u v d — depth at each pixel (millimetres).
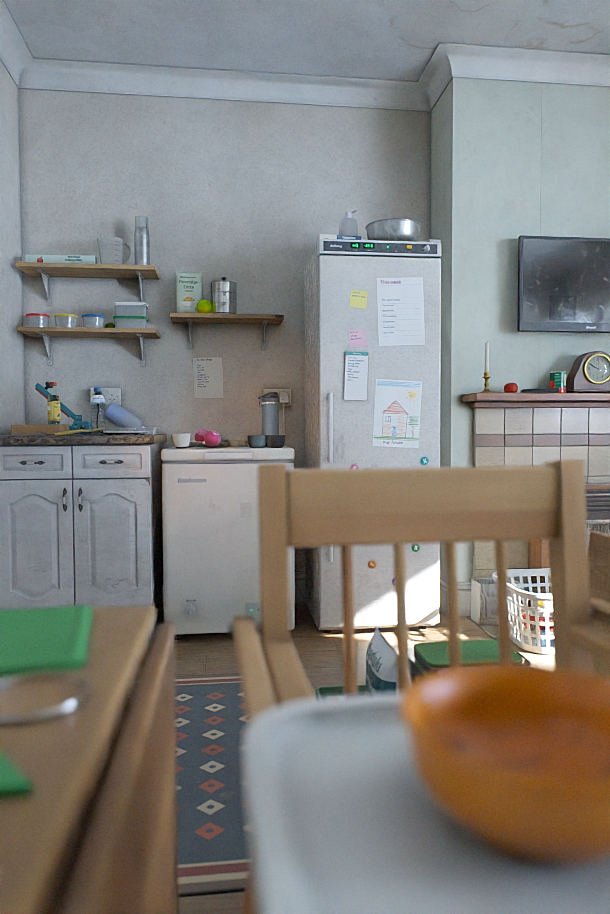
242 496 2923
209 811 1623
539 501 760
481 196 3233
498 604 755
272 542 704
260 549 715
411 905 258
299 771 359
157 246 3396
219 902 1319
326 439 2918
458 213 3223
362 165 3506
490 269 3254
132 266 3171
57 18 2888
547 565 3178
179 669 2595
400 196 3538
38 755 387
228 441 3230
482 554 3279
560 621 765
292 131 3454
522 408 3272
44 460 2811
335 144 3484
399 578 736
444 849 292
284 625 700
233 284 3294
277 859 267
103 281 3371
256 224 3452
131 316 3214
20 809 332
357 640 2941
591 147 3291
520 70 3214
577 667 747
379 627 3040
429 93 3471
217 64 3258
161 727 569
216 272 3437
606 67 3245
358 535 728
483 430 3253
